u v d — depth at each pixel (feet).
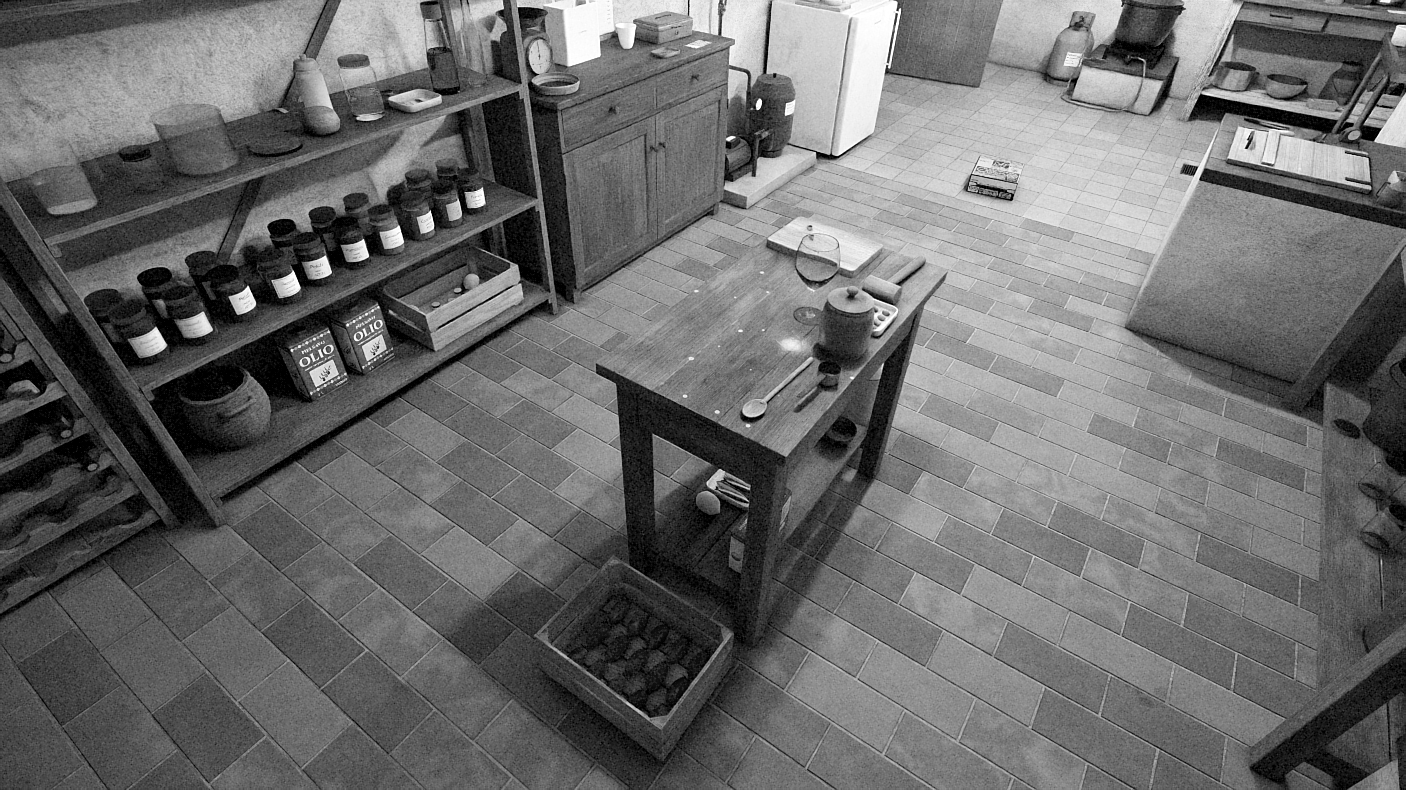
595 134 9.292
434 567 6.890
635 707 5.292
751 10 13.538
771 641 6.388
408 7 7.990
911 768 5.585
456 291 9.783
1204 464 8.290
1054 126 16.912
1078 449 8.419
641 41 10.654
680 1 11.758
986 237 12.477
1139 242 12.501
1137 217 13.266
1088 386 9.344
